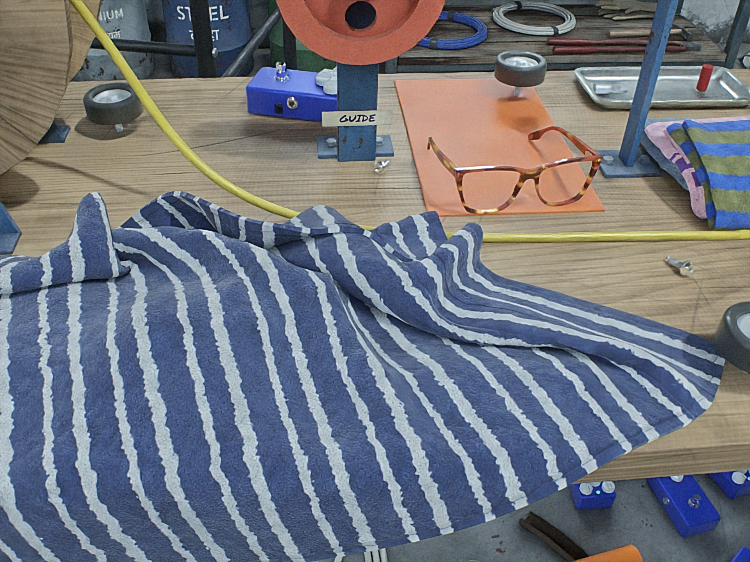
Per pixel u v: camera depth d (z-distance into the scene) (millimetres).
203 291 530
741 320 524
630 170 752
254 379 495
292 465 462
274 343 513
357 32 649
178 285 570
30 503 448
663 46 675
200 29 1110
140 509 461
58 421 474
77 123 818
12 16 551
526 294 597
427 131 811
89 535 468
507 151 781
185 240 575
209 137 797
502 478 470
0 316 542
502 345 543
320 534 482
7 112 600
